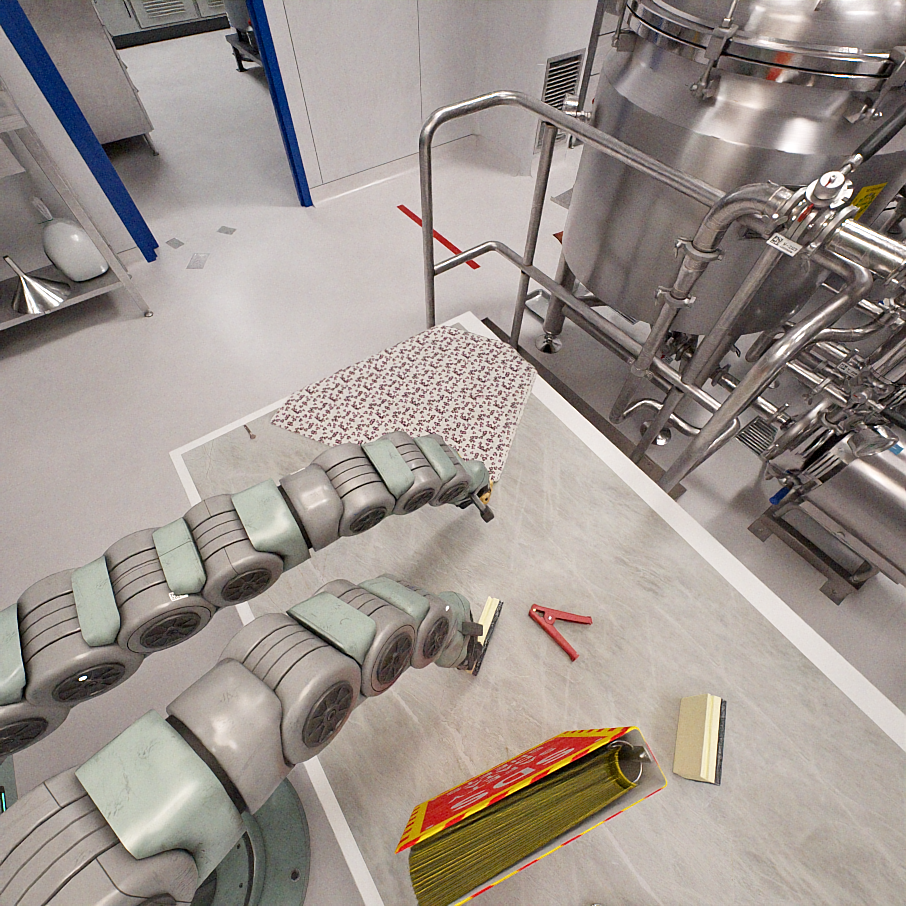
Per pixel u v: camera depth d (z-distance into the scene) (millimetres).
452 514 916
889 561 1371
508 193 3024
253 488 482
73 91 2788
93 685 412
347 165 2880
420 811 577
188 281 2487
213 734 277
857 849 639
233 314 2344
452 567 856
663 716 726
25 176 2037
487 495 907
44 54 1900
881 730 718
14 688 376
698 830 649
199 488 943
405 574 848
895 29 856
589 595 830
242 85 3965
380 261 2603
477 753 696
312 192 2861
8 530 1684
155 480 1805
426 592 479
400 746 700
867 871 627
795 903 608
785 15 884
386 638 373
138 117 3048
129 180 3067
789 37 899
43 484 1791
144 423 1958
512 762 631
